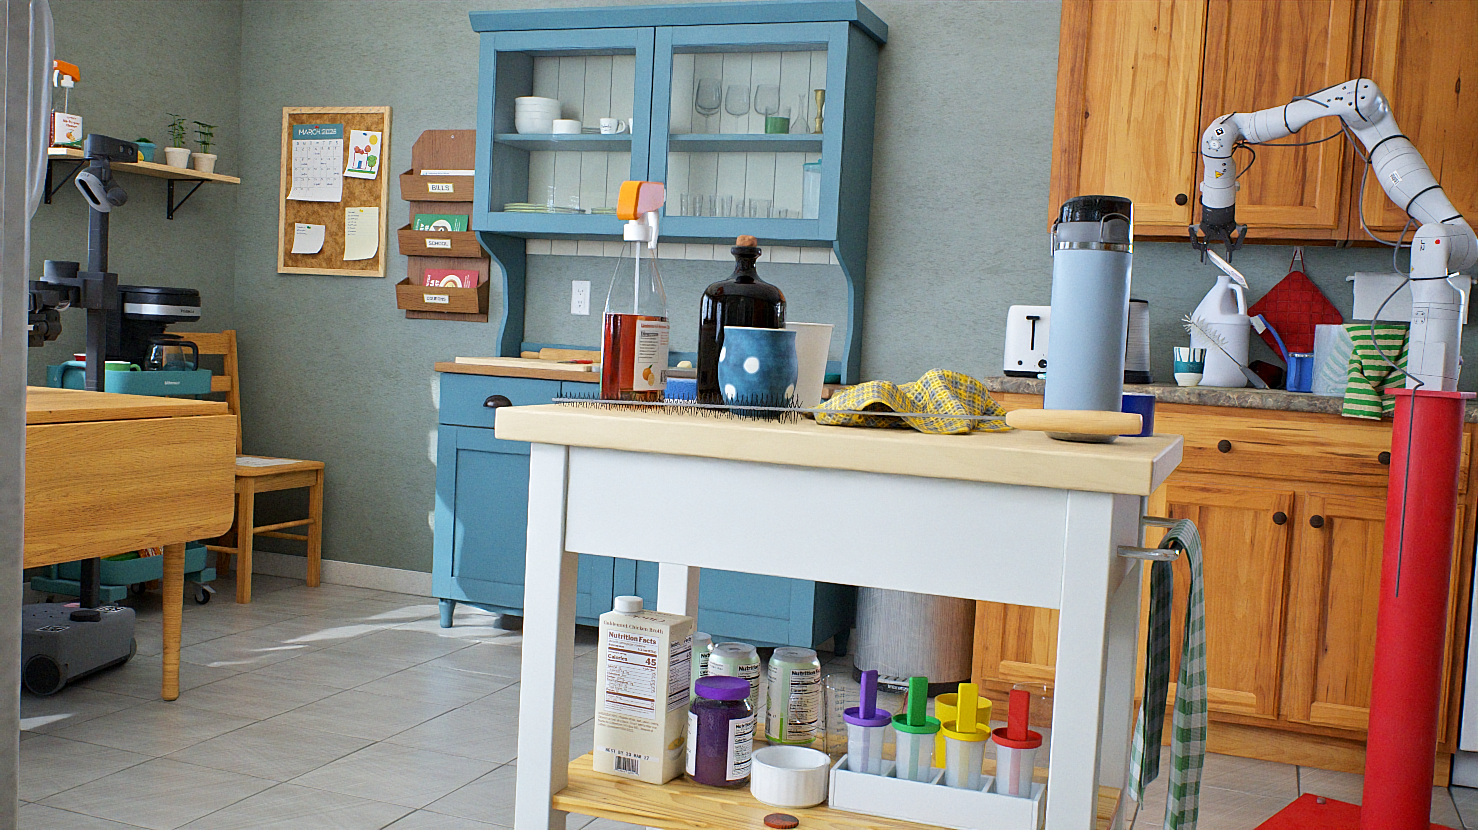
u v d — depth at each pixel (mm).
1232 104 3651
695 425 1453
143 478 3222
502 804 2878
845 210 4092
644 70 4228
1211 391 3404
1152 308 4048
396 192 4945
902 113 4287
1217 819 3019
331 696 3612
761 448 1428
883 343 4337
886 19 4293
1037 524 1357
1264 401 3355
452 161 4845
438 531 4426
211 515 3439
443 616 4467
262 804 2804
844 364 4225
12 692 308
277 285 5143
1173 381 4036
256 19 5130
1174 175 3704
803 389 1765
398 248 4951
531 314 4772
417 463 4958
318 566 5021
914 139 4277
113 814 2708
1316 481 3332
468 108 4828
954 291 4252
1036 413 1413
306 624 4417
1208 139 3203
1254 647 3396
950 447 1358
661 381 1690
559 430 1510
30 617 3621
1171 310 4030
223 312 5170
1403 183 2853
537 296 4761
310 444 5119
